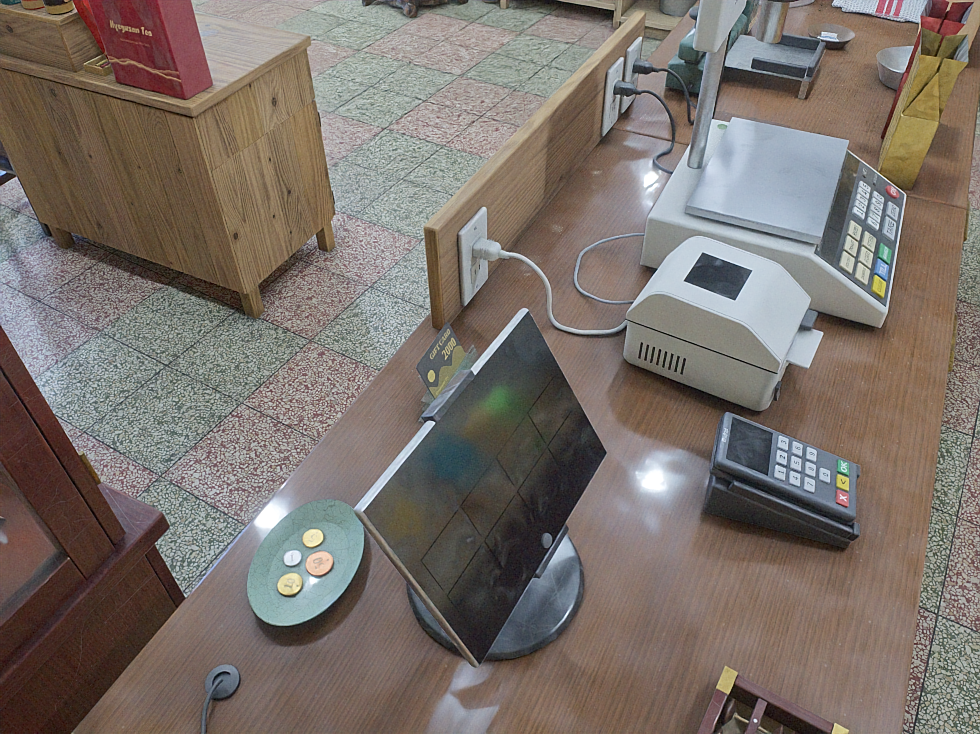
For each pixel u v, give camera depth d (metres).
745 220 1.034
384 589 0.778
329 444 0.912
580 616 0.755
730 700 0.673
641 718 0.685
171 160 2.096
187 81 1.928
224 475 2.008
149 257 2.465
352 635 0.743
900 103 1.266
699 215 1.058
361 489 0.866
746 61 1.568
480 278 1.083
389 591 0.776
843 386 0.972
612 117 1.410
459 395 0.627
